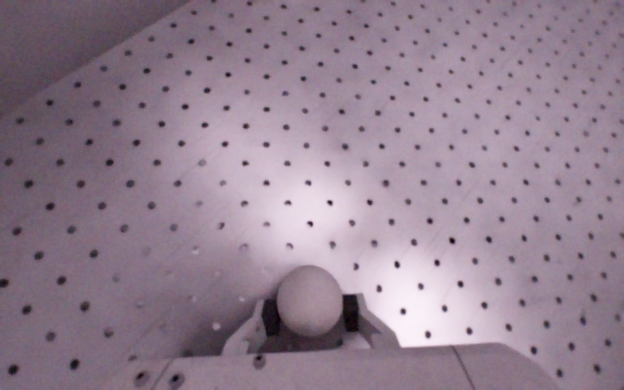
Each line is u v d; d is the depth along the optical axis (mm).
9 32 184
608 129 259
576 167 241
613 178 243
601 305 208
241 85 221
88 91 203
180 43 225
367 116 228
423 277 196
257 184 199
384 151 221
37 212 175
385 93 237
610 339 201
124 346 161
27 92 218
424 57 255
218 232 186
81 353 158
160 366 116
